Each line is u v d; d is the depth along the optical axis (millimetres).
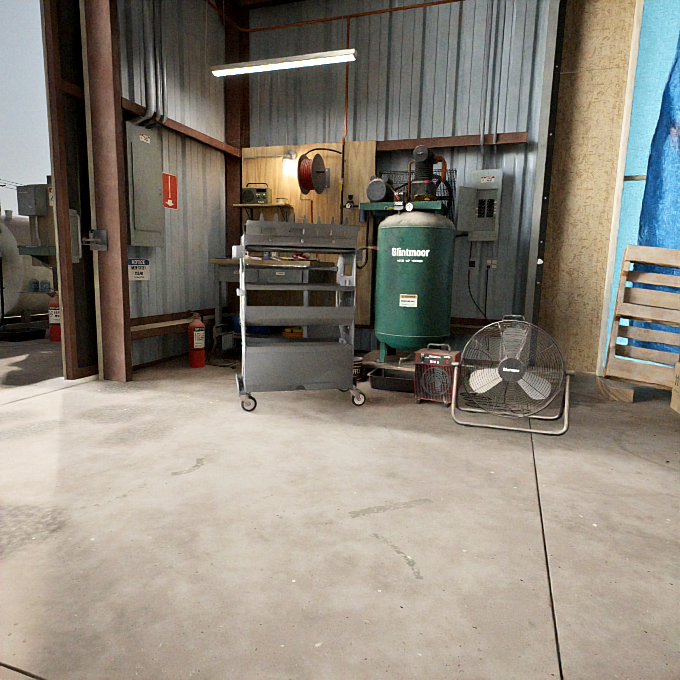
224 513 1713
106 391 3283
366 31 4464
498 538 1597
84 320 3596
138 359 3975
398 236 3673
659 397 3484
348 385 3015
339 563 1440
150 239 3819
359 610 1247
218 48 4714
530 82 4091
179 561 1433
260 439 2446
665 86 3664
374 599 1289
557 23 3799
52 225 5360
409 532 1618
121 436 2444
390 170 4560
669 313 3463
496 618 1232
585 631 1197
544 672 1072
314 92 4693
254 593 1301
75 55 3375
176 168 4213
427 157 3696
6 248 5639
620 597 1326
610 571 1439
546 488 1974
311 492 1886
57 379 3582
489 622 1217
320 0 4563
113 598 1272
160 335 4158
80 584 1324
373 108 4530
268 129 4923
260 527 1627
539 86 4069
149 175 3746
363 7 4460
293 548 1511
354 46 4515
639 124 3870
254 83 4880
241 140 4956
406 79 4403
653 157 3659
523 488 1968
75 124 3412
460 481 2017
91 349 3670
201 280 4653
